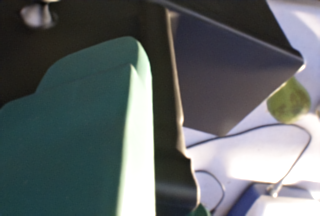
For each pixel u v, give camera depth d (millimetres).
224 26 170
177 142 99
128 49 78
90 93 56
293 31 403
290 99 403
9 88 84
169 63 125
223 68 188
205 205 576
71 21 115
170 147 96
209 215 113
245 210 562
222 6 196
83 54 85
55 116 53
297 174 600
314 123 522
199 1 184
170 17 160
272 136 516
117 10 135
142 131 52
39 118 54
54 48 102
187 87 198
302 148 555
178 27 165
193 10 163
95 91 56
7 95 82
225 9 195
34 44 99
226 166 534
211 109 215
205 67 187
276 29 209
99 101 52
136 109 54
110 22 127
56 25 110
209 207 595
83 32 114
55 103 57
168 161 89
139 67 73
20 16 103
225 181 559
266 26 210
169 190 84
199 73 190
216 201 589
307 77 456
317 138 548
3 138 53
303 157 571
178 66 185
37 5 101
